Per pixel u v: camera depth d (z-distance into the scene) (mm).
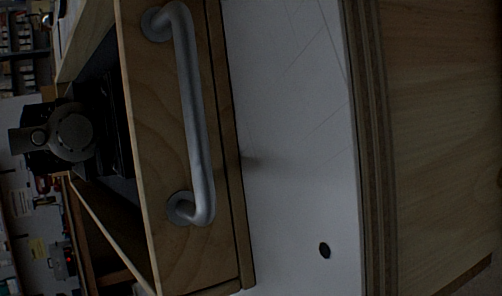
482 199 206
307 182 163
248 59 188
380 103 142
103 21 331
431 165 178
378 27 140
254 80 187
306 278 174
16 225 3265
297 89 159
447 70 183
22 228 3292
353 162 137
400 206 168
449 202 188
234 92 206
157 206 189
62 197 3191
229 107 207
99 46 416
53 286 3433
